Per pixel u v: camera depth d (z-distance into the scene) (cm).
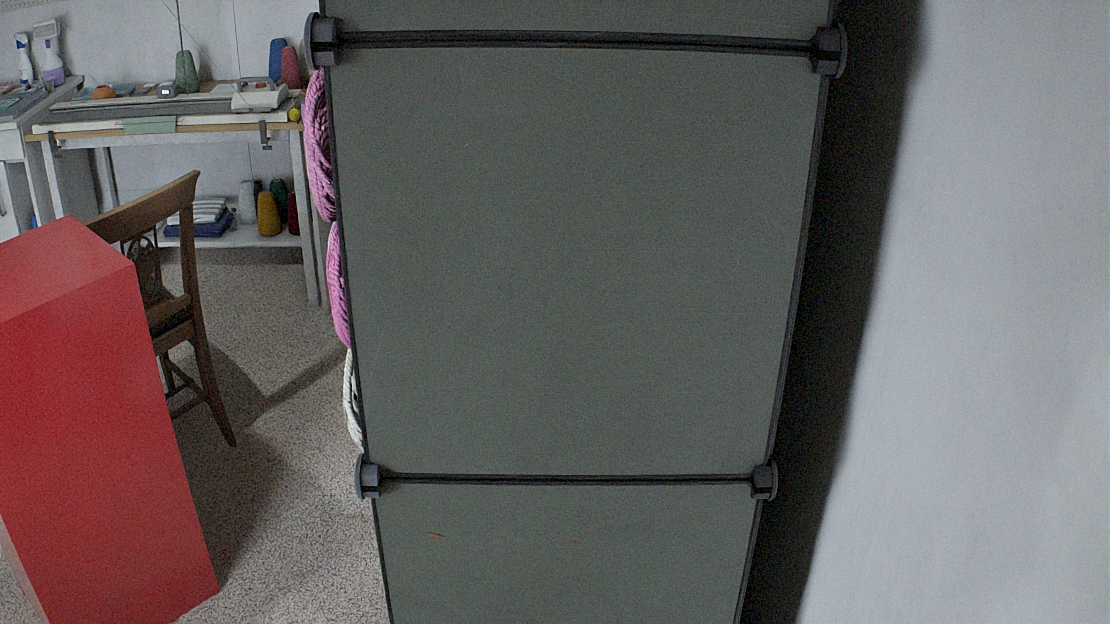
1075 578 35.3
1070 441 36.7
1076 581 35.2
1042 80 39.0
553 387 59.9
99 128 289.1
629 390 60.2
